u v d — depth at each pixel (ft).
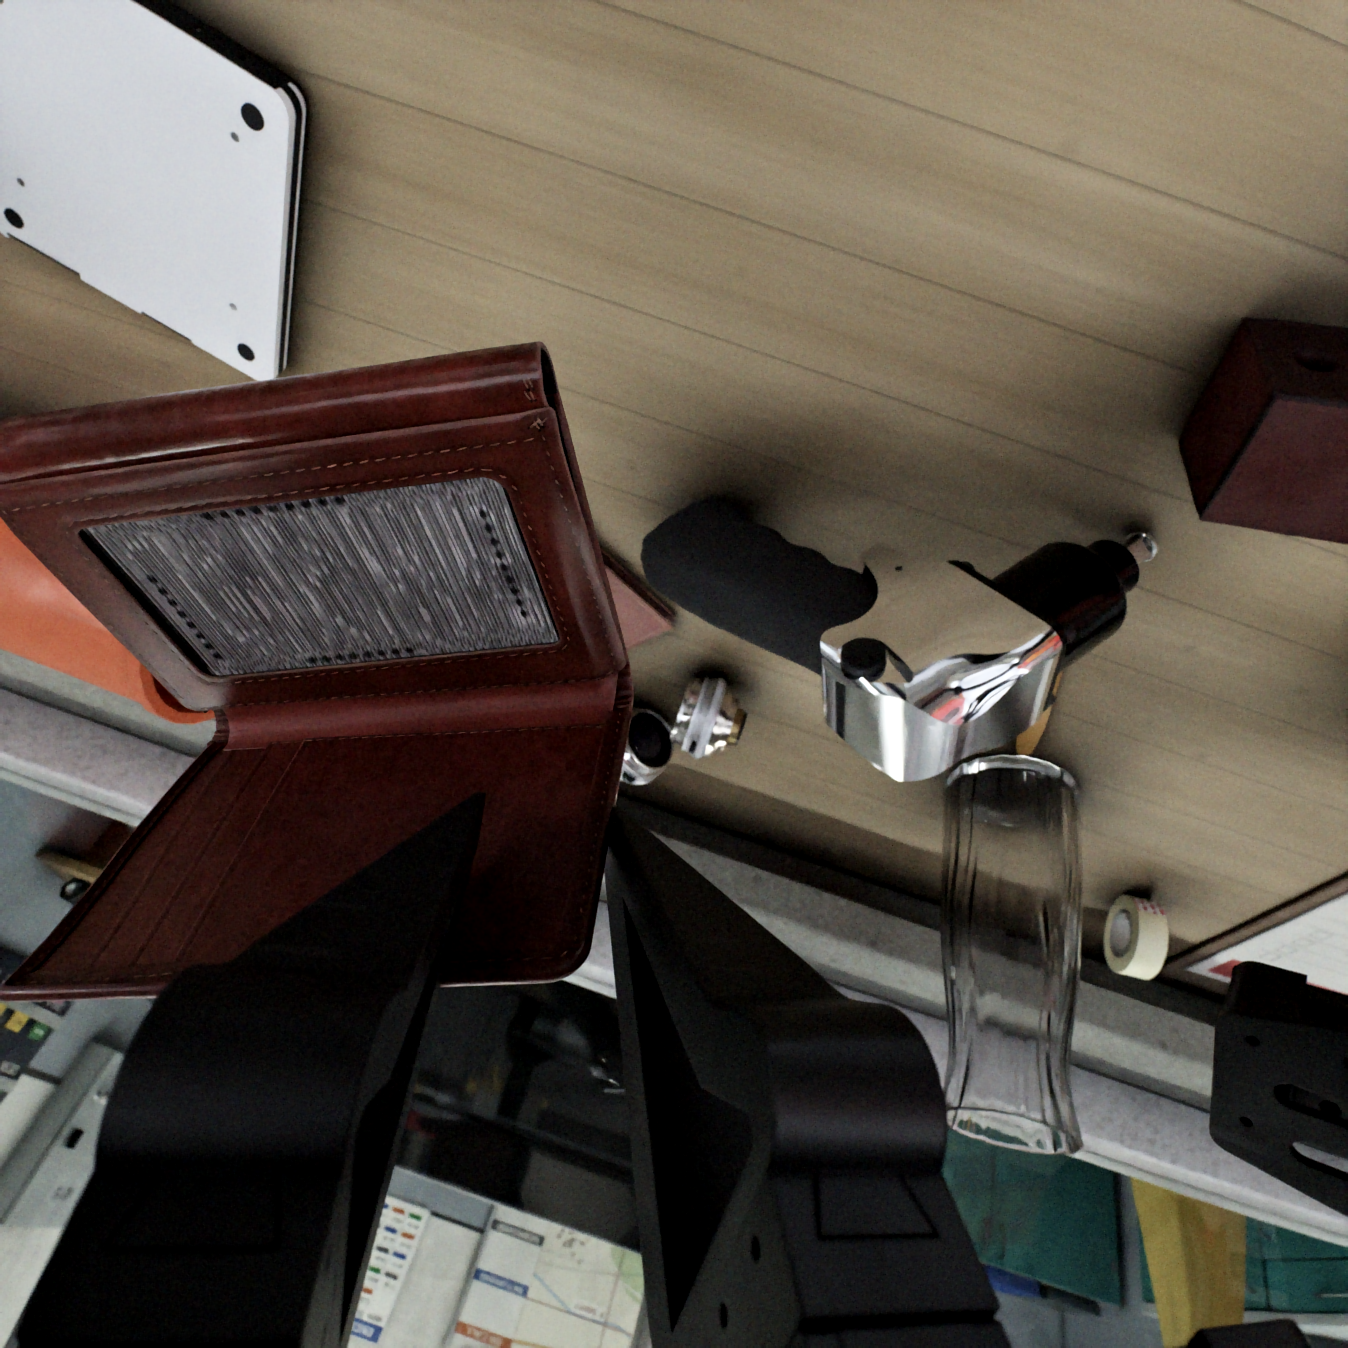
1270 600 1.126
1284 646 1.179
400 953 0.293
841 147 0.845
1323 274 0.812
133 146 1.010
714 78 0.827
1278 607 1.131
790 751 1.746
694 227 0.950
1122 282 0.870
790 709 1.630
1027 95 0.768
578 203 0.965
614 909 0.441
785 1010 0.277
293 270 1.147
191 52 0.900
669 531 1.191
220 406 0.418
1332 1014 0.587
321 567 0.502
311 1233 0.199
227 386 0.426
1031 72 0.753
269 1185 0.207
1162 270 0.850
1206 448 0.898
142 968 0.425
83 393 1.475
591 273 1.030
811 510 1.228
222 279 1.133
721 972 0.322
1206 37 0.699
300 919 0.299
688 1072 0.372
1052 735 1.473
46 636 1.393
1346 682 1.198
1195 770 1.439
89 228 1.126
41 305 1.332
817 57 0.790
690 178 0.909
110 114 0.984
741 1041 0.270
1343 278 0.809
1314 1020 0.560
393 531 0.481
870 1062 0.259
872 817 1.863
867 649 0.928
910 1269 0.225
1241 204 0.786
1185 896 1.761
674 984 0.338
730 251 0.960
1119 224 0.829
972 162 0.823
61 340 1.384
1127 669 1.299
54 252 1.177
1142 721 1.381
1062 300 0.901
